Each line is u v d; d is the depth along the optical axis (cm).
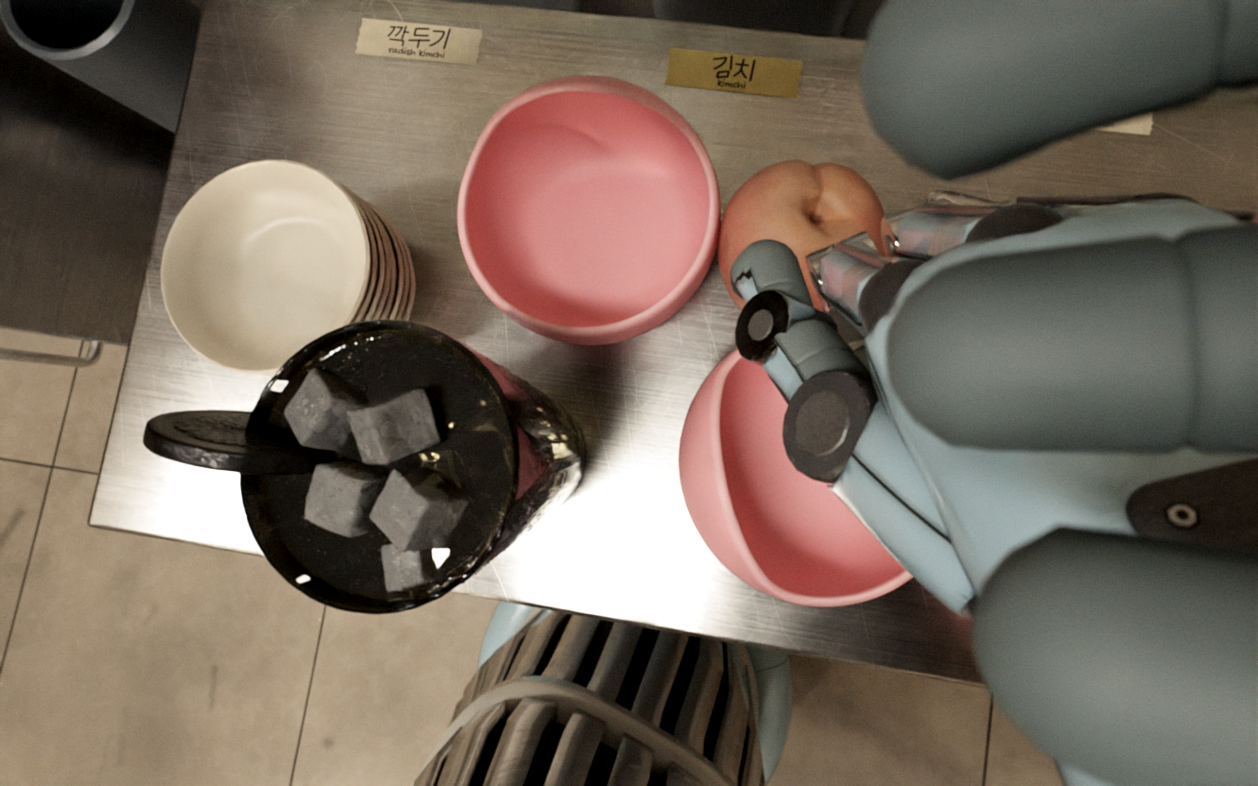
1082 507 8.4
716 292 35.2
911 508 10.8
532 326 29.9
